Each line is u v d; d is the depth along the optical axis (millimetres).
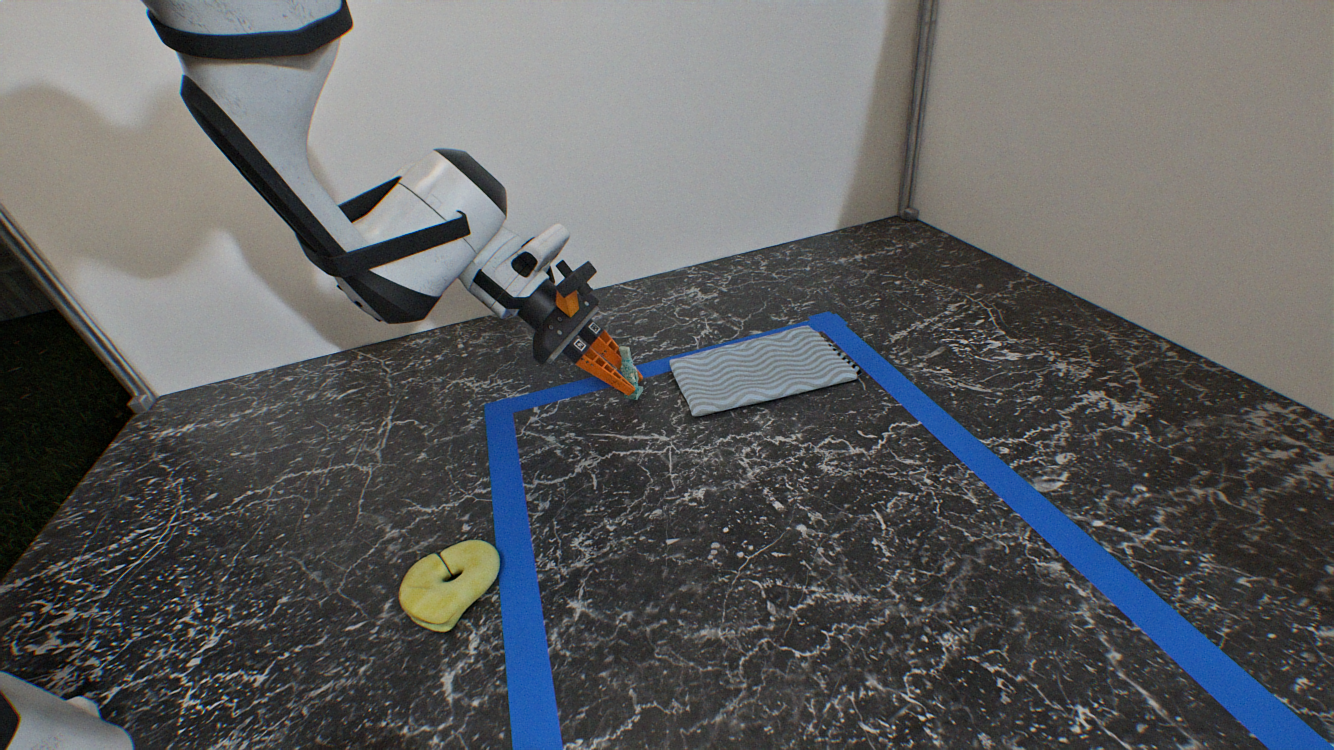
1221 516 481
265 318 860
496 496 609
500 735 412
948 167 944
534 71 786
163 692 473
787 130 932
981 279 848
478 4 729
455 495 618
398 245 513
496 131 813
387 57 732
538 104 809
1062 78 716
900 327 773
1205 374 623
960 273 871
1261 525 470
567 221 910
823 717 395
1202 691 379
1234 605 421
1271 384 591
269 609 528
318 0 367
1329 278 525
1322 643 393
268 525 617
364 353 904
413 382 816
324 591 536
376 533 588
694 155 911
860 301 841
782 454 606
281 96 385
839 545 506
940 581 466
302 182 435
